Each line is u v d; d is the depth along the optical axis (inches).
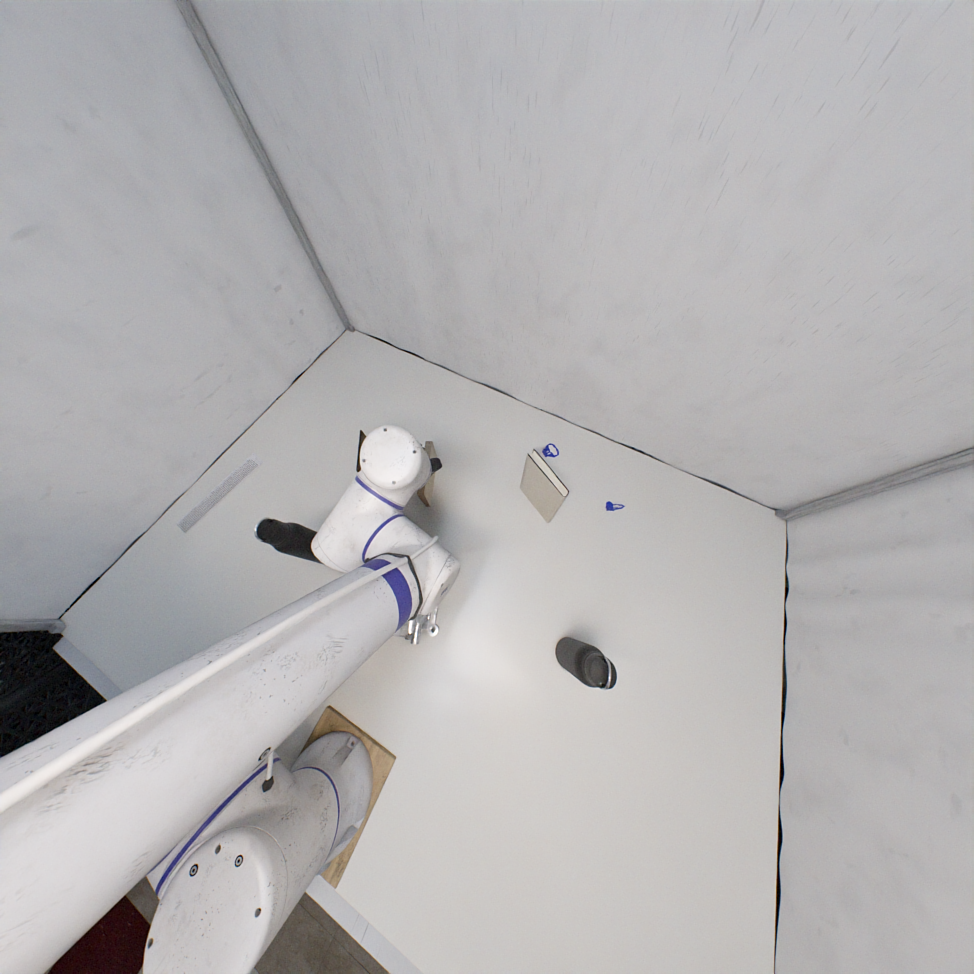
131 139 22.39
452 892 21.52
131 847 5.43
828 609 26.08
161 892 14.15
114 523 30.13
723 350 23.63
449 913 21.09
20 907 4.40
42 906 4.56
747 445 29.43
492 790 23.90
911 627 20.66
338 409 40.36
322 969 38.23
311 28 19.93
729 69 13.72
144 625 28.83
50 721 31.06
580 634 28.79
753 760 24.83
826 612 26.17
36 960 4.56
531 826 23.02
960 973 14.21
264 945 13.44
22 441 23.15
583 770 24.47
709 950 20.46
